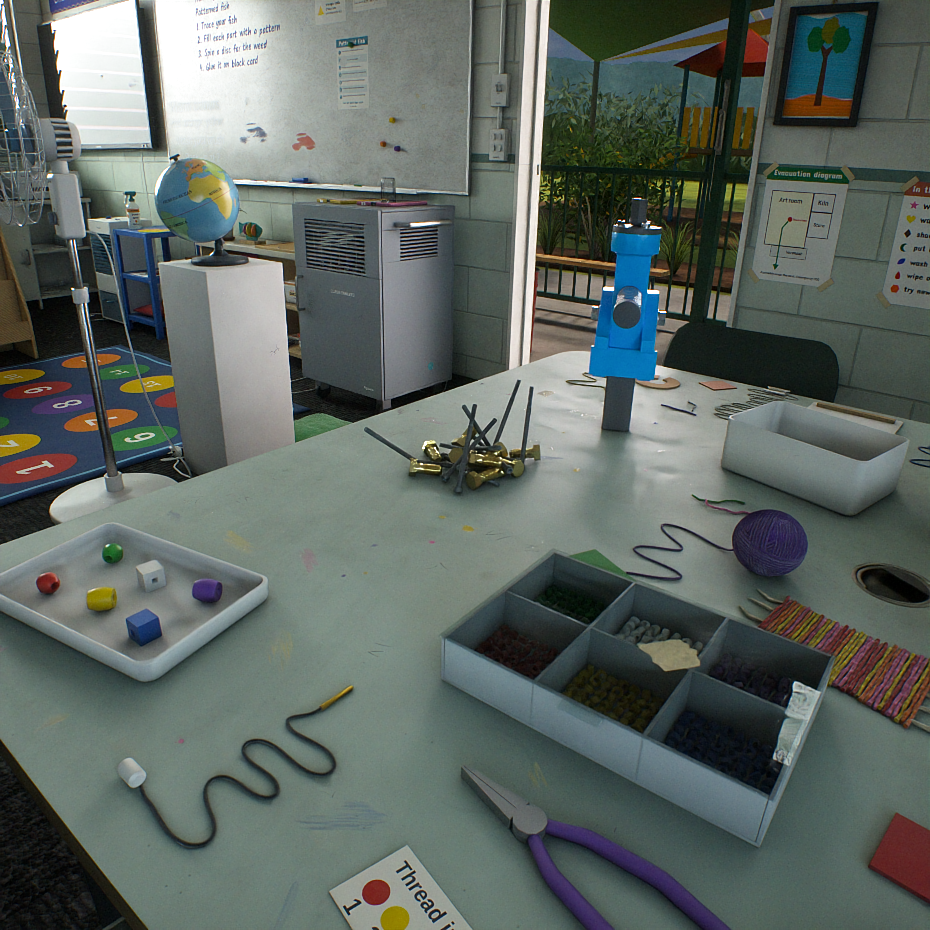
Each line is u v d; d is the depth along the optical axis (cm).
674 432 103.5
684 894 36.6
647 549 72.0
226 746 46.5
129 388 332.0
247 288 218.8
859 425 88.3
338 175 341.7
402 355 294.5
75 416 295.5
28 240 477.1
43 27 471.6
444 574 66.8
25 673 52.2
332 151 339.5
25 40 479.9
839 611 62.5
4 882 105.3
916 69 189.5
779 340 132.4
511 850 40.0
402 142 310.8
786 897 37.4
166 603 60.5
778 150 218.5
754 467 87.4
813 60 204.1
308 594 63.1
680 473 89.9
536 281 392.1
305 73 335.6
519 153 276.5
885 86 195.4
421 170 308.8
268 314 227.5
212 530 73.3
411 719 49.4
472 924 35.8
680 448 97.8
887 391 219.2
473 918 36.1
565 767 45.7
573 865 39.1
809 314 227.4
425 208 281.6
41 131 175.8
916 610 62.8
